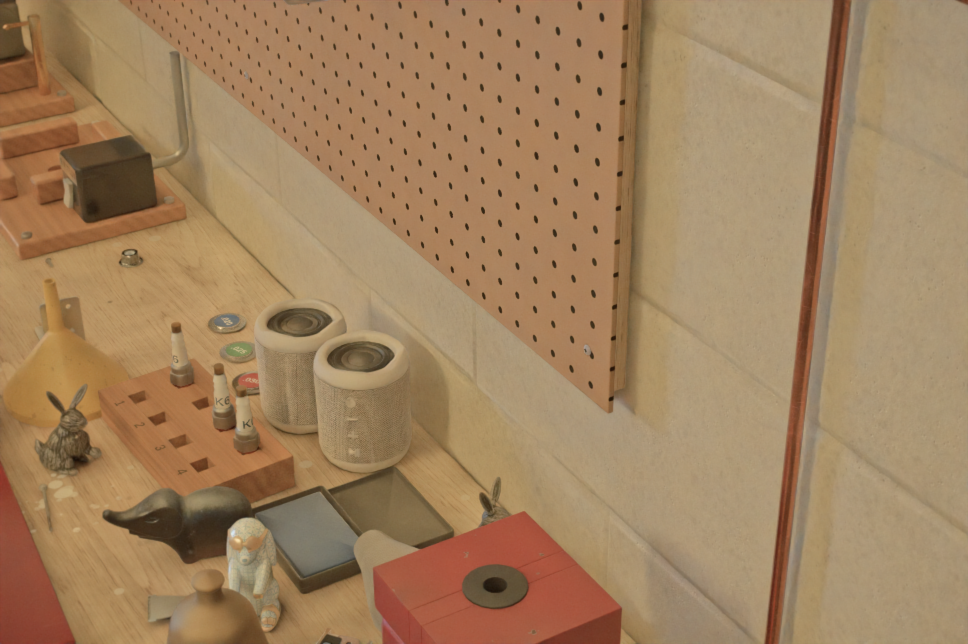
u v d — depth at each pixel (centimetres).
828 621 102.7
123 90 209.4
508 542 109.3
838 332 93.9
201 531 132.7
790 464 98.9
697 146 101.2
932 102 82.2
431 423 150.2
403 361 142.1
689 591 117.1
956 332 85.2
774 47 92.0
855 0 85.2
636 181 108.4
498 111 117.5
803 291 93.0
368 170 141.0
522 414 133.0
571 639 102.3
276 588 127.8
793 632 106.6
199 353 162.9
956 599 91.1
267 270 178.9
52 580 132.4
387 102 133.8
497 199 121.4
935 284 85.6
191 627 115.6
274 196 170.7
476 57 118.2
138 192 184.8
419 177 132.3
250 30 156.8
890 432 92.2
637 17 102.1
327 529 135.8
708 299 104.7
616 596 127.2
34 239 180.3
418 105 128.8
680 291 107.3
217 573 116.2
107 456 147.5
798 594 104.9
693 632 118.1
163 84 193.8
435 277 140.7
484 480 143.3
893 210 86.9
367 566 120.0
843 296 92.6
